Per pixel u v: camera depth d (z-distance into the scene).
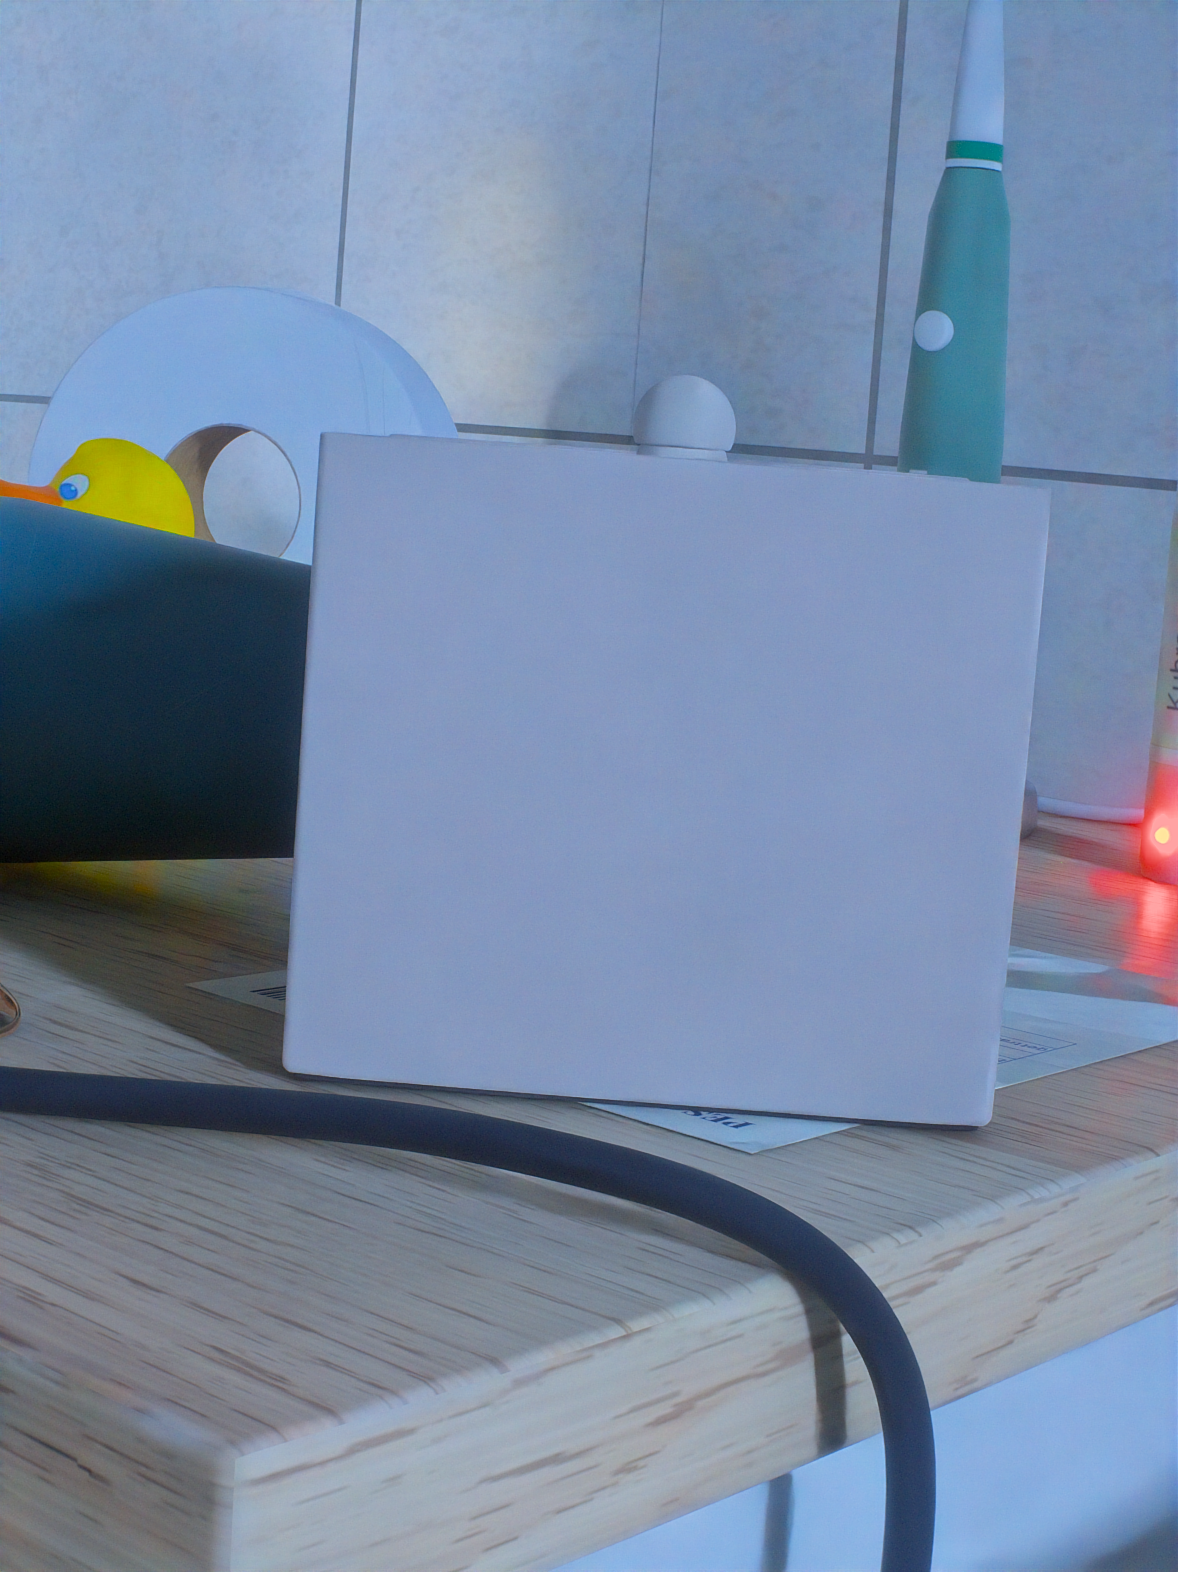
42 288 1.096
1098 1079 0.436
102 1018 0.426
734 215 0.851
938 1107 0.390
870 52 0.811
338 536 0.381
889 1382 0.316
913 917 0.386
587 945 0.388
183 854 0.530
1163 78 0.744
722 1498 0.316
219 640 0.507
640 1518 0.303
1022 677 0.381
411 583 0.381
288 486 1.000
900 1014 0.388
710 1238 0.333
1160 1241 0.395
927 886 0.385
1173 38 0.741
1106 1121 0.408
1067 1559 0.410
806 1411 0.326
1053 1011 0.486
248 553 0.529
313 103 0.980
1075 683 0.777
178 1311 0.290
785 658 0.381
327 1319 0.292
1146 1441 0.425
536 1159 0.325
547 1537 0.290
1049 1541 0.404
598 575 0.380
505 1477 0.283
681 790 0.384
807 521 0.379
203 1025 0.427
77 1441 0.268
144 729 0.508
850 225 0.821
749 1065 0.390
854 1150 0.380
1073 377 0.771
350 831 0.386
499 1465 0.282
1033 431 0.781
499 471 0.379
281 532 1.004
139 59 1.047
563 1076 0.391
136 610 0.511
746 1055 0.390
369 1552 0.268
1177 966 0.544
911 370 0.707
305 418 0.833
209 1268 0.306
